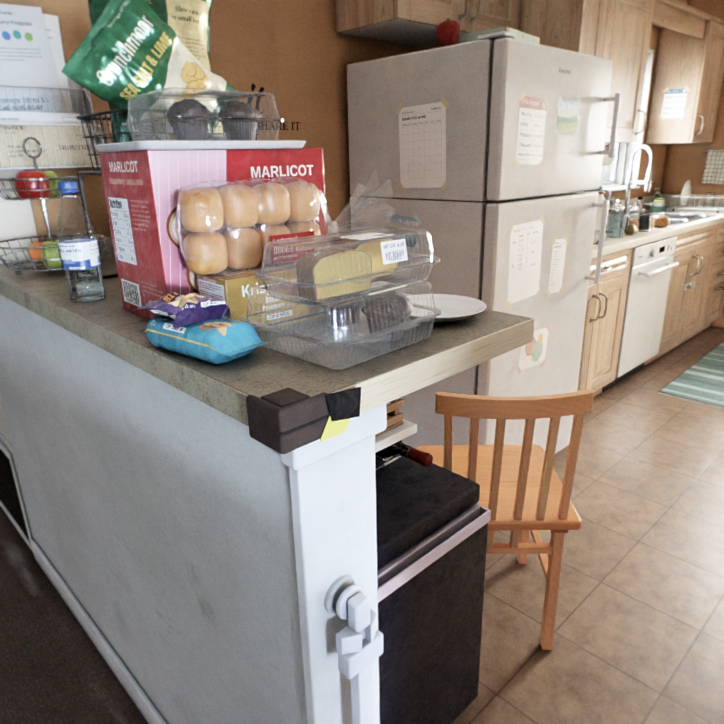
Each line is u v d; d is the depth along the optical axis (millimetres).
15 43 1442
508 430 2330
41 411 1540
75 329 1027
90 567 1578
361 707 797
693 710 1494
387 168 2236
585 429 3021
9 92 1446
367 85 2206
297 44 2127
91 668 1660
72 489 1507
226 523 872
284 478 716
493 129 1875
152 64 1035
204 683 1129
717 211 4234
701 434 2939
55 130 1499
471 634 1391
